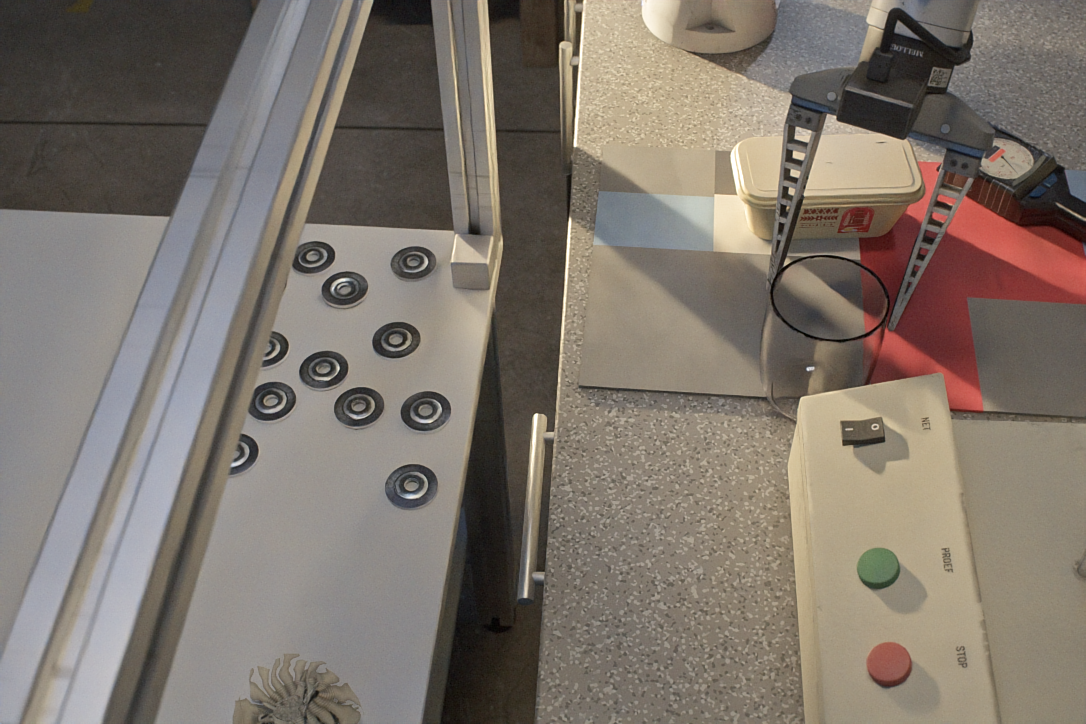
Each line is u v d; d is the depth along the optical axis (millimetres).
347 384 1180
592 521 868
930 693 684
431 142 2489
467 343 1209
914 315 976
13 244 1306
